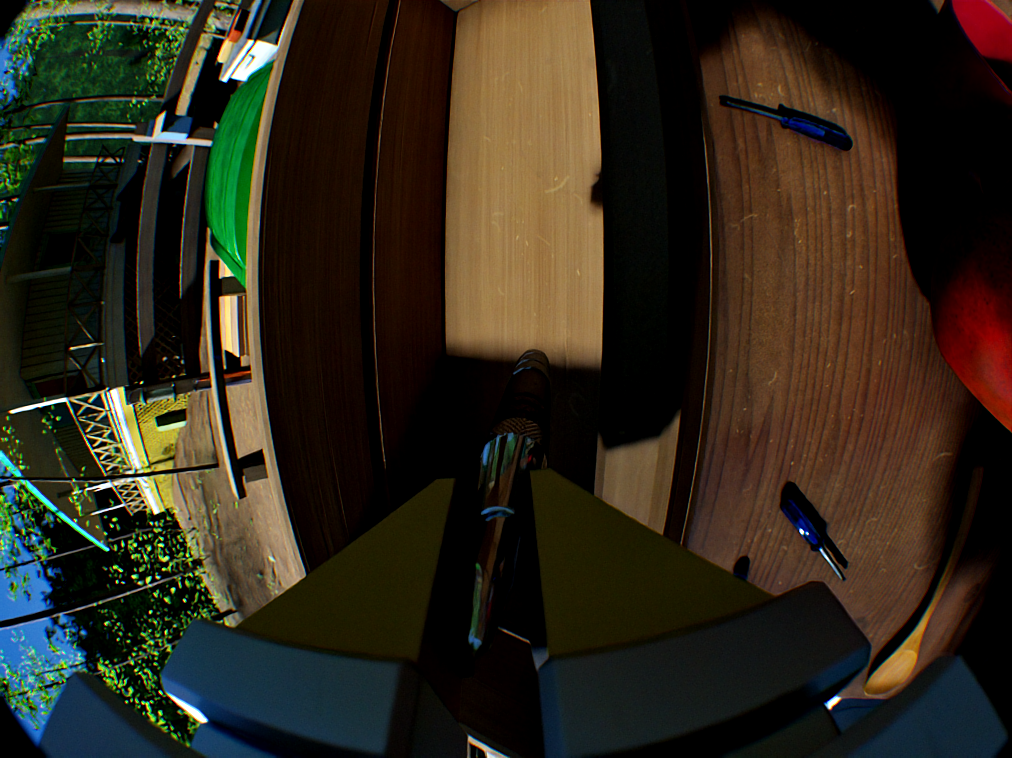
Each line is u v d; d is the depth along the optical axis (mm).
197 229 1718
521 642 187
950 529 121
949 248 90
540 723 130
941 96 70
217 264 959
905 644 123
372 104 206
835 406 176
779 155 171
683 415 69
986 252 64
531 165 228
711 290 125
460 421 292
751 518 211
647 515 67
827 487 181
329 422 205
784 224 179
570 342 233
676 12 78
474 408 283
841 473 175
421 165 243
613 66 56
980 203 66
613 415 68
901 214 133
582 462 240
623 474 68
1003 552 81
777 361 194
